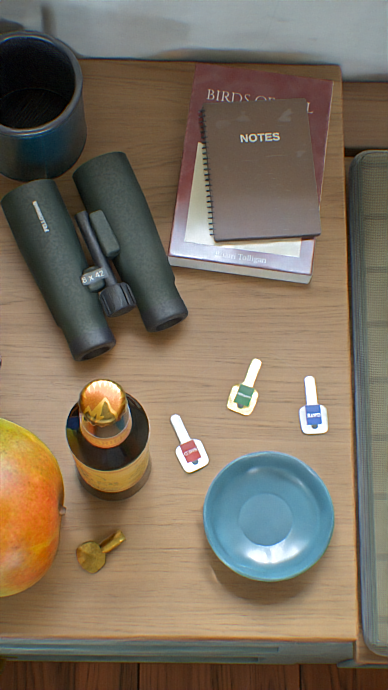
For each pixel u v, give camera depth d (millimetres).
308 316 1081
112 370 1061
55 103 1125
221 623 1003
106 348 1055
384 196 1113
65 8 1072
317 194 1091
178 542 1021
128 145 1123
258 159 1091
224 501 1018
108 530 1022
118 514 1026
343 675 1499
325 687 1494
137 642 1034
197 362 1066
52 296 1040
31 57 1077
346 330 1079
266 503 1024
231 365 1066
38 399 1052
